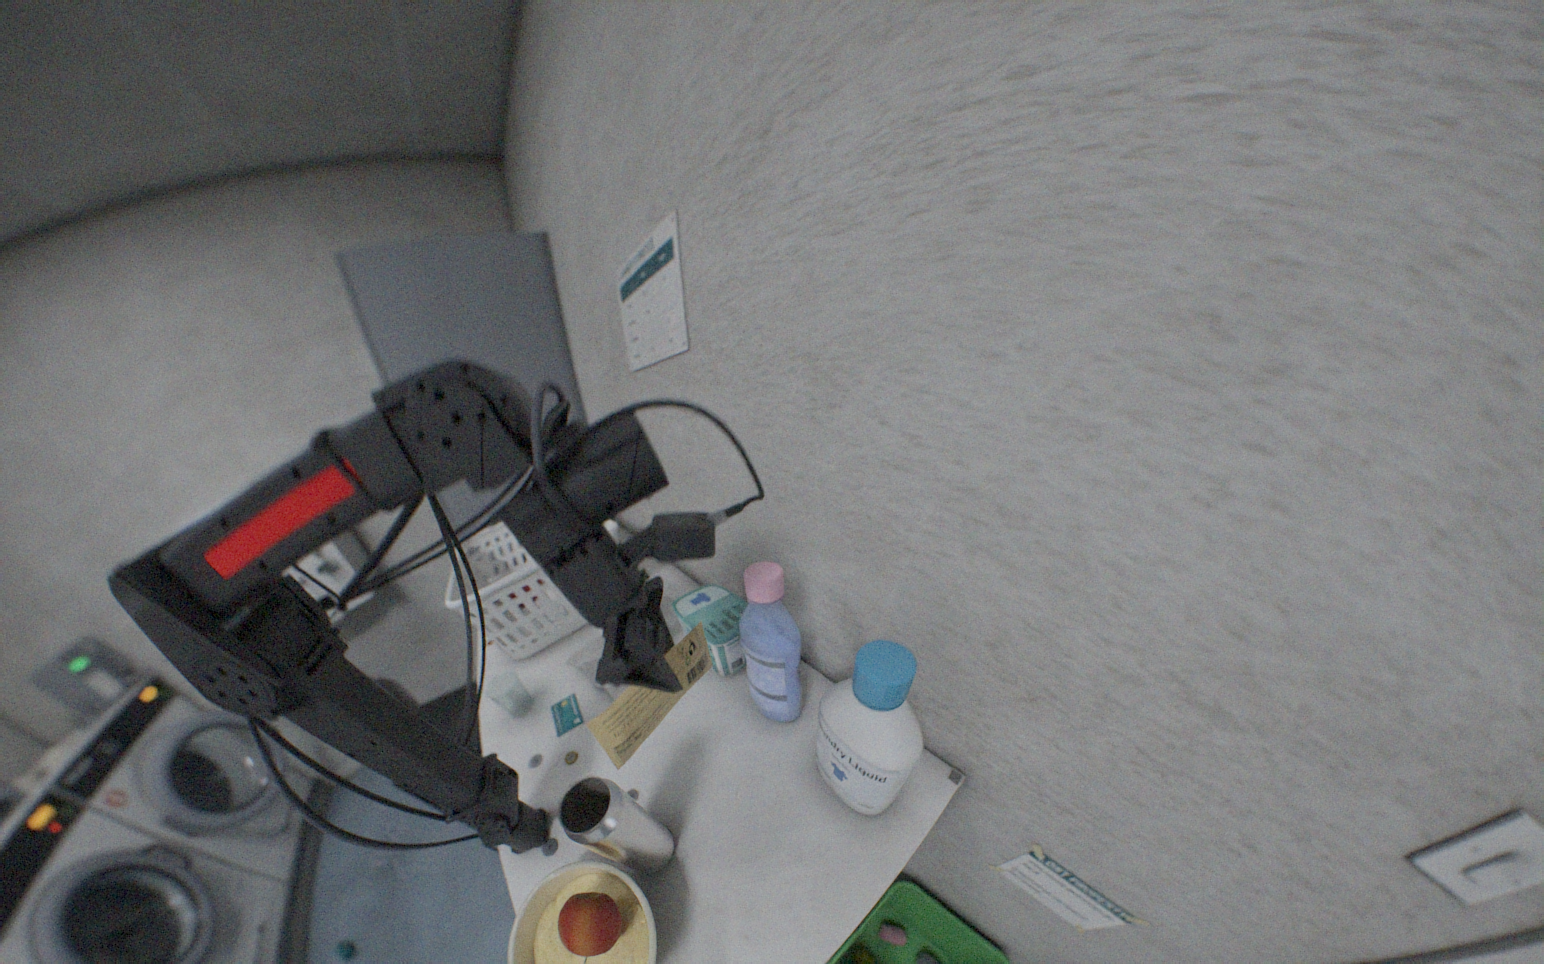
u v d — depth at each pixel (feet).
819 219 0.591
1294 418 0.226
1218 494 0.388
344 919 1.799
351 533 2.492
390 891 2.297
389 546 0.462
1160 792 0.723
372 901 2.114
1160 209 0.198
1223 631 0.473
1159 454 0.444
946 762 1.489
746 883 1.075
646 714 0.856
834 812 1.299
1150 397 0.403
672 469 2.041
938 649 1.205
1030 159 0.262
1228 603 0.447
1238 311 0.213
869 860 1.145
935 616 1.141
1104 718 0.805
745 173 0.583
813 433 1.097
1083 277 0.358
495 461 0.392
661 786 1.357
